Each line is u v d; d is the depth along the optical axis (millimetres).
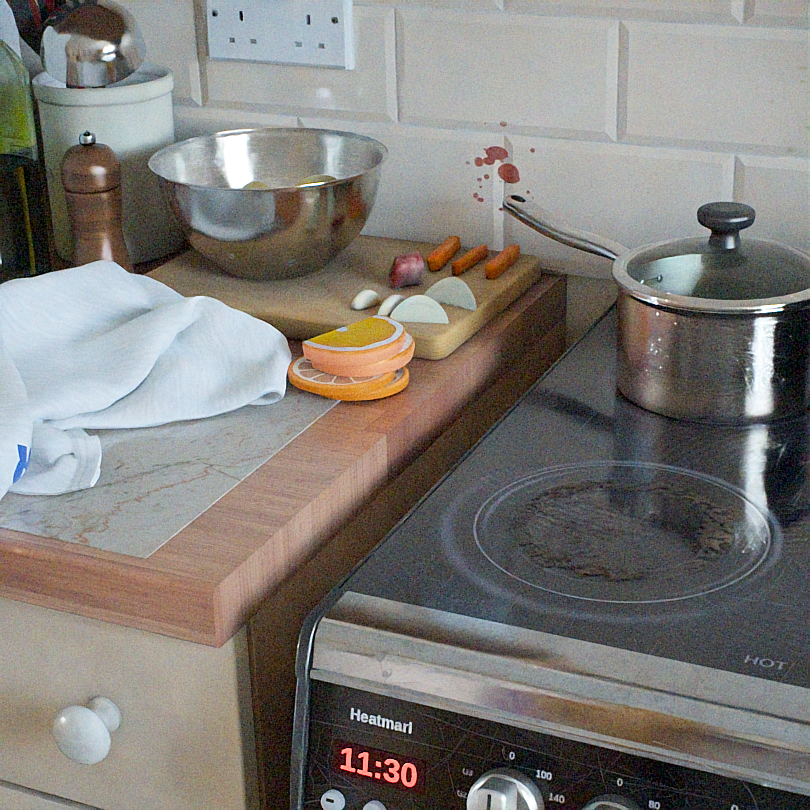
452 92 1378
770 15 1242
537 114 1353
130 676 989
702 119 1295
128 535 968
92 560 943
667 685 825
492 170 1390
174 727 990
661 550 959
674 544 965
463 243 1428
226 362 1182
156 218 1448
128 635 976
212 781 994
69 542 964
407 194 1433
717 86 1280
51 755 1047
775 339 1101
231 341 1180
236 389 1147
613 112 1326
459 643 867
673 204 1333
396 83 1399
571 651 857
